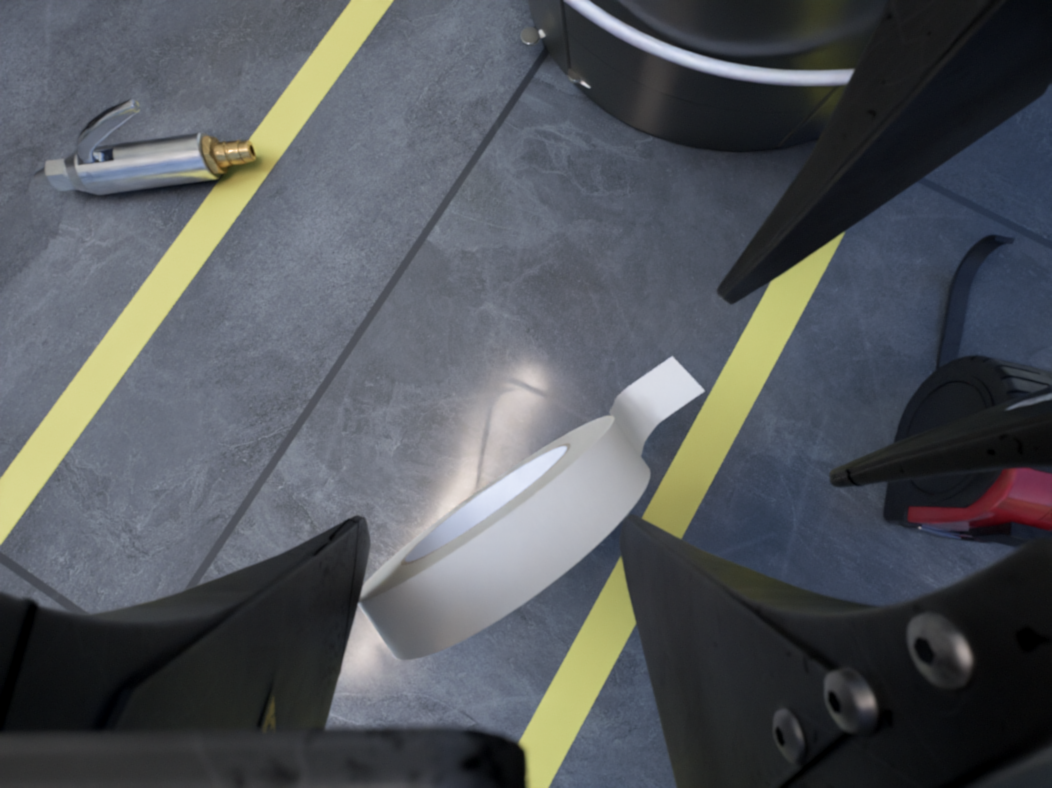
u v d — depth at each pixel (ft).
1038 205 0.929
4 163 0.989
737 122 0.858
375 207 0.958
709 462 0.876
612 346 0.909
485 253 0.940
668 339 0.909
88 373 0.923
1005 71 0.301
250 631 0.272
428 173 0.965
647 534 0.417
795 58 0.697
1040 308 0.902
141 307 0.939
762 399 0.890
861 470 0.376
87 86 1.009
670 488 0.871
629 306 0.919
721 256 0.929
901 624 0.173
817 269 0.920
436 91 0.990
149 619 0.216
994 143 0.948
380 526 0.873
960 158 0.945
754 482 0.870
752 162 0.954
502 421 0.894
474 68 0.995
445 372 0.909
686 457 0.878
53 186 0.927
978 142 0.949
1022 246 0.918
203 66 1.009
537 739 0.819
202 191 0.971
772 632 0.244
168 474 0.894
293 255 0.948
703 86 0.786
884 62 0.279
